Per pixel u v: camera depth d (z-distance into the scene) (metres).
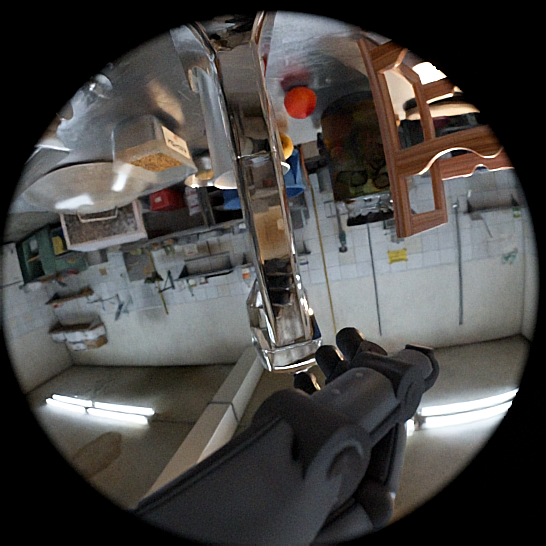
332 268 3.028
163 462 2.037
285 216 0.196
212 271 3.350
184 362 4.007
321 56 0.301
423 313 2.873
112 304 4.129
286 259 0.204
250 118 0.177
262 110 0.177
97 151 0.427
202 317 3.694
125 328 4.182
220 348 3.748
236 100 0.173
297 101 0.369
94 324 4.165
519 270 2.439
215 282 3.492
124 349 4.324
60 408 3.155
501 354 2.371
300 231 3.018
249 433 0.051
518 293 2.498
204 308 3.646
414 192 2.588
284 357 0.221
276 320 0.215
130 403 3.116
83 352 4.712
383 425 0.058
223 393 2.550
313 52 0.290
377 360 0.074
